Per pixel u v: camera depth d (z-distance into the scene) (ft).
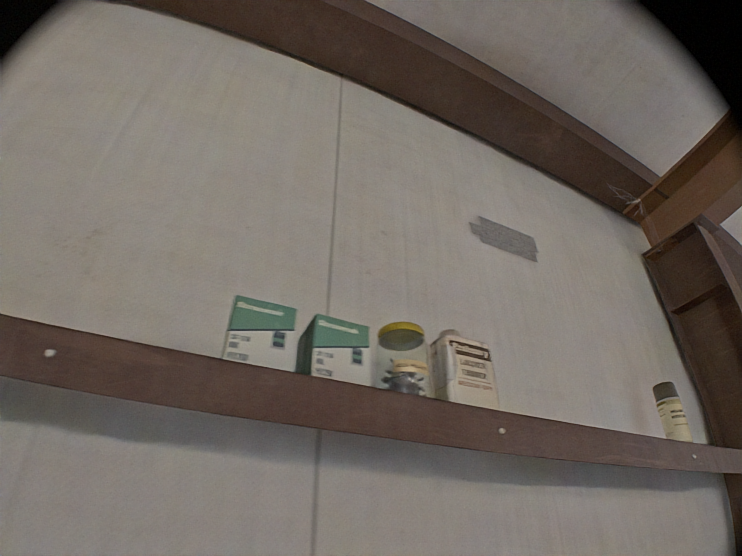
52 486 1.664
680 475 3.621
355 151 3.676
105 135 2.613
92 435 1.842
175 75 3.203
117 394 1.330
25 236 2.085
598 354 3.851
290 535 2.001
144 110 2.867
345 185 3.383
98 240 2.262
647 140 5.302
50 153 2.376
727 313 4.293
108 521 1.698
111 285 2.184
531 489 2.777
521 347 3.400
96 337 1.383
